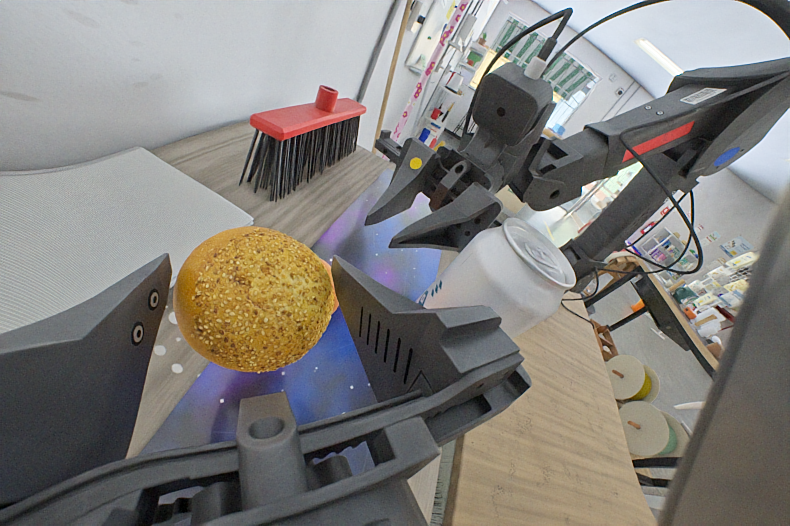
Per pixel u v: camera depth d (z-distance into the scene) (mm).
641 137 212
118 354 53
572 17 3035
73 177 175
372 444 61
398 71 1136
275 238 109
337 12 472
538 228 3489
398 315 82
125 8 179
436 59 602
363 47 686
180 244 192
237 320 88
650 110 215
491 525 181
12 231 132
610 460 281
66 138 186
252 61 365
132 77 210
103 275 144
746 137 200
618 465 280
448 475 220
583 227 2198
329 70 604
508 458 235
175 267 178
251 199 297
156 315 76
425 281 330
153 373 142
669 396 2074
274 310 96
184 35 234
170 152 286
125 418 54
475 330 74
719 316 1018
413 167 181
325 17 451
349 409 187
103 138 215
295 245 114
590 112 4139
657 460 810
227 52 308
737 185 3846
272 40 372
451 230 203
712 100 185
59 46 163
